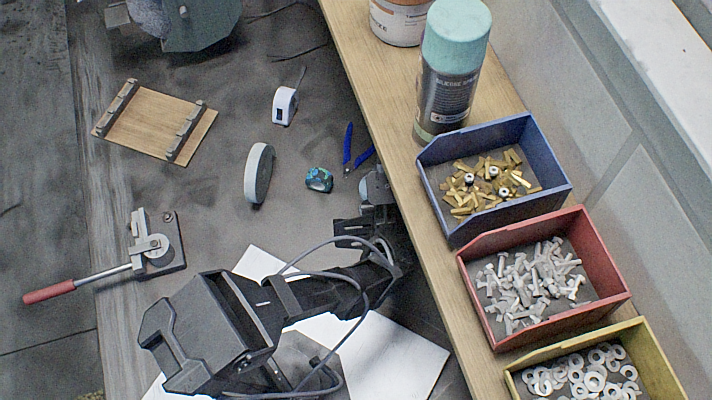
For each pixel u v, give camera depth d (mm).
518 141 738
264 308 606
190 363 551
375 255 781
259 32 1352
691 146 472
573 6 615
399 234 909
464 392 973
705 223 510
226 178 1175
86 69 1317
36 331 1970
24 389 1882
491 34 829
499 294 649
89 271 2065
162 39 1253
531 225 633
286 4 1390
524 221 622
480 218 637
